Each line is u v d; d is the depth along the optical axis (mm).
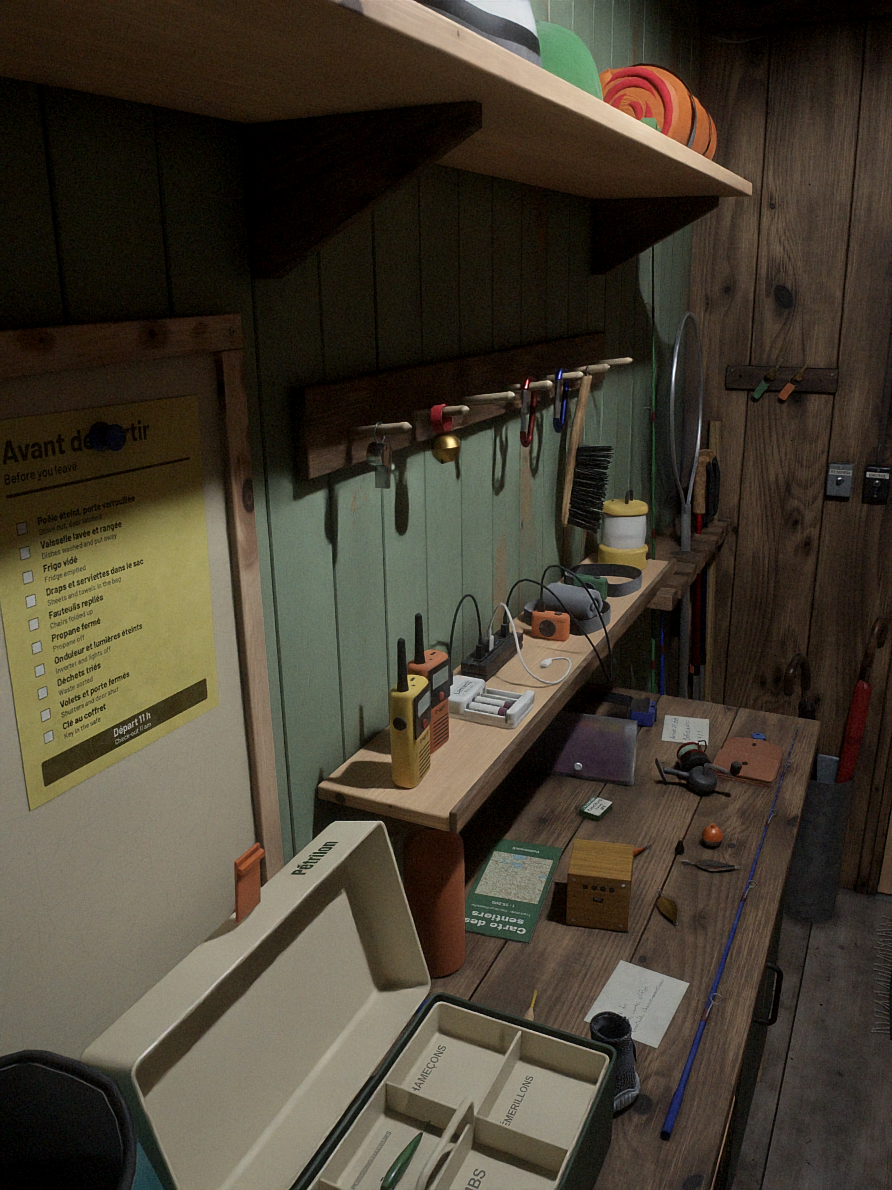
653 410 1953
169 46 527
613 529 1767
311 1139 800
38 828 684
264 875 955
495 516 1438
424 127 738
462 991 1143
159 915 820
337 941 942
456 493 1301
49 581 667
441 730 1124
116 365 700
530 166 1157
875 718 2578
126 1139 531
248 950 754
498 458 1421
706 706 1894
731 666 2715
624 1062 955
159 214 733
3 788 651
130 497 729
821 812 2507
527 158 1078
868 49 2139
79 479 681
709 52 2286
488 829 1484
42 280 642
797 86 2225
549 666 1364
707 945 1214
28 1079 578
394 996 975
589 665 1366
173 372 756
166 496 766
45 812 689
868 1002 2313
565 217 1559
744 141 2312
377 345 1062
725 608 2675
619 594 1648
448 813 993
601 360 1716
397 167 757
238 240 823
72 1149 607
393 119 747
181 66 579
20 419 627
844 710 2609
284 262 826
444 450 1096
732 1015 1095
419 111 736
